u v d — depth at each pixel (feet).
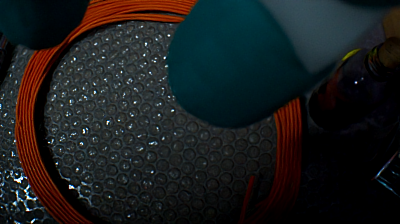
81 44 0.798
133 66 0.766
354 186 0.578
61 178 0.571
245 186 0.592
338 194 0.570
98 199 0.553
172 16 0.815
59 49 0.746
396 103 0.704
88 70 0.752
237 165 0.623
